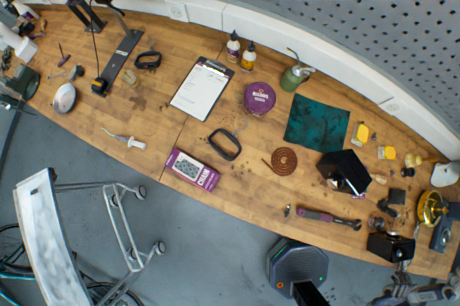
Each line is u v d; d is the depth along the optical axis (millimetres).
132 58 658
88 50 668
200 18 534
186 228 1439
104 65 656
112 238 1415
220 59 656
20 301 1245
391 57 369
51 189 566
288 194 597
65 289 526
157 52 636
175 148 603
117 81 646
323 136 619
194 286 1372
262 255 1413
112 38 674
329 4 337
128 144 590
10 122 1453
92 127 622
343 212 588
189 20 560
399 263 523
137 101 635
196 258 1407
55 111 596
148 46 665
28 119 1555
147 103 633
